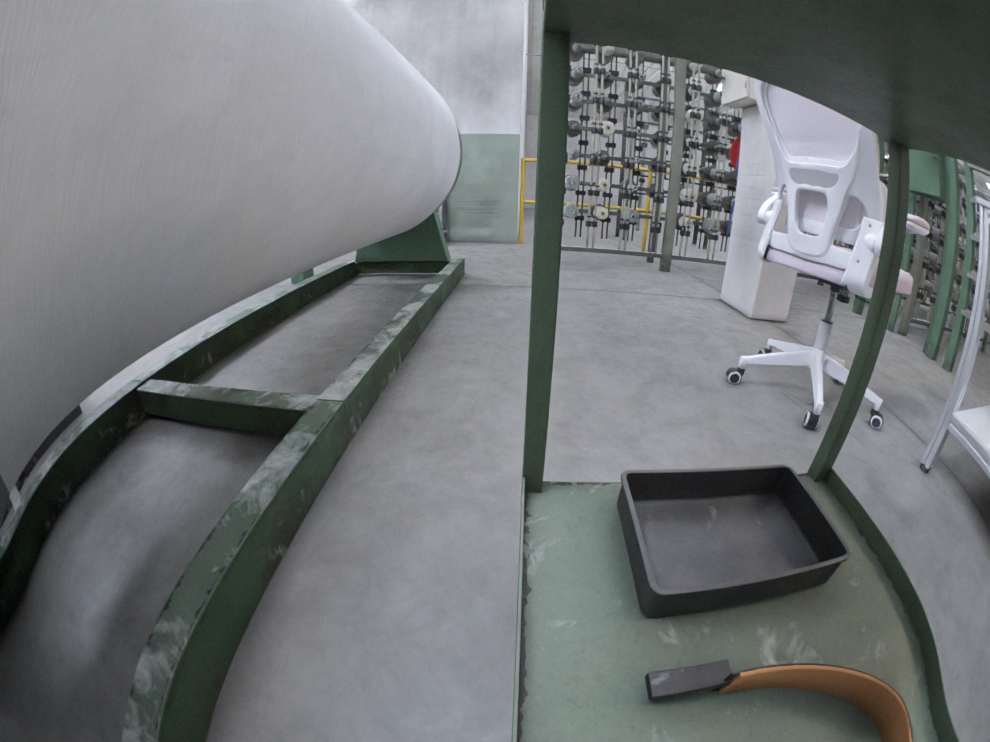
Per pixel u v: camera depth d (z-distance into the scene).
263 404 0.871
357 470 0.842
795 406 1.156
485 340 1.607
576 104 3.024
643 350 1.569
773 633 0.305
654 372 1.379
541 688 0.283
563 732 0.239
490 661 0.464
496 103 3.784
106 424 0.716
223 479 0.746
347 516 0.710
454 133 1.801
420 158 1.286
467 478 0.845
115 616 0.304
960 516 0.510
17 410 0.116
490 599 0.567
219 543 0.464
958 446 0.808
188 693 0.234
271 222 0.596
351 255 3.658
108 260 0.251
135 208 0.262
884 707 0.114
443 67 3.591
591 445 0.973
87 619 0.226
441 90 3.714
